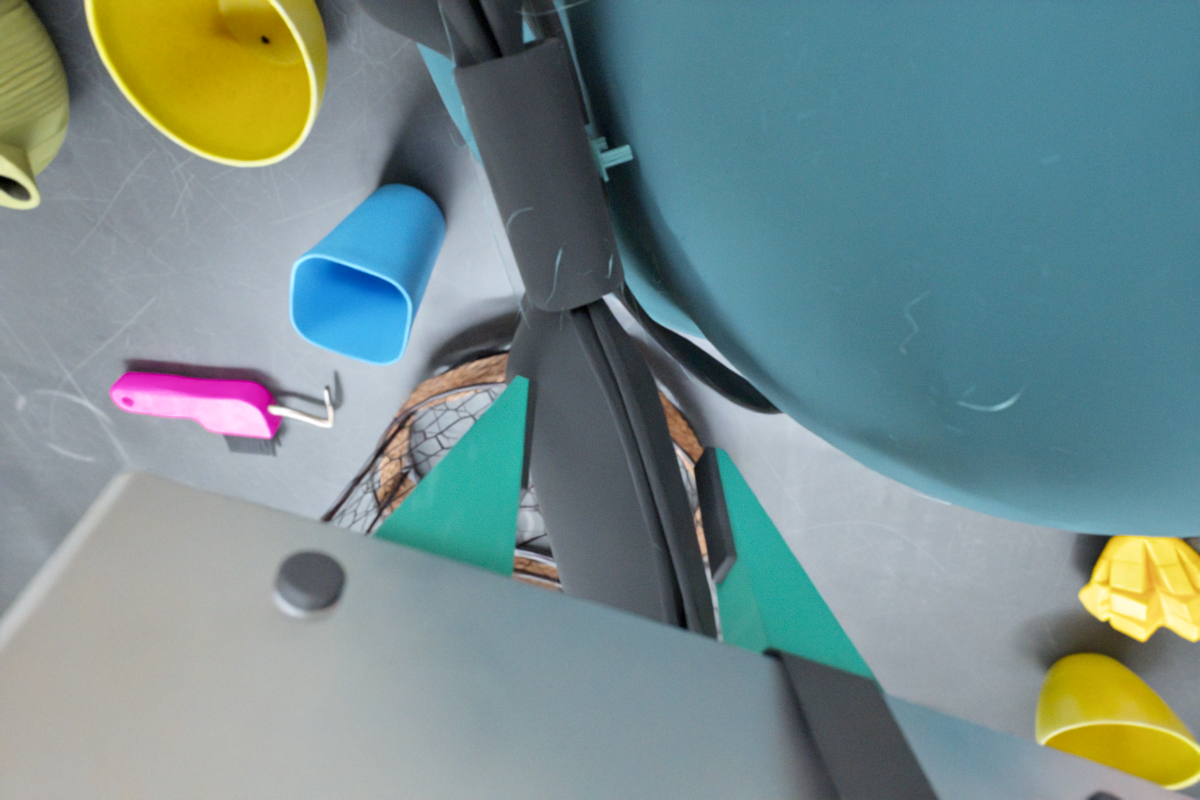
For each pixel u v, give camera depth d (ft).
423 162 1.647
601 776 0.246
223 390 2.092
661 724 0.269
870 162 0.328
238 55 1.530
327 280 1.611
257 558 0.255
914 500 2.053
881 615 2.364
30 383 2.239
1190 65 0.264
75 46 1.606
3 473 2.512
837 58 0.321
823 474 2.041
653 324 0.672
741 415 1.955
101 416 2.288
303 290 1.526
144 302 1.996
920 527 2.112
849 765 0.272
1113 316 0.312
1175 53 0.264
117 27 1.363
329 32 1.509
